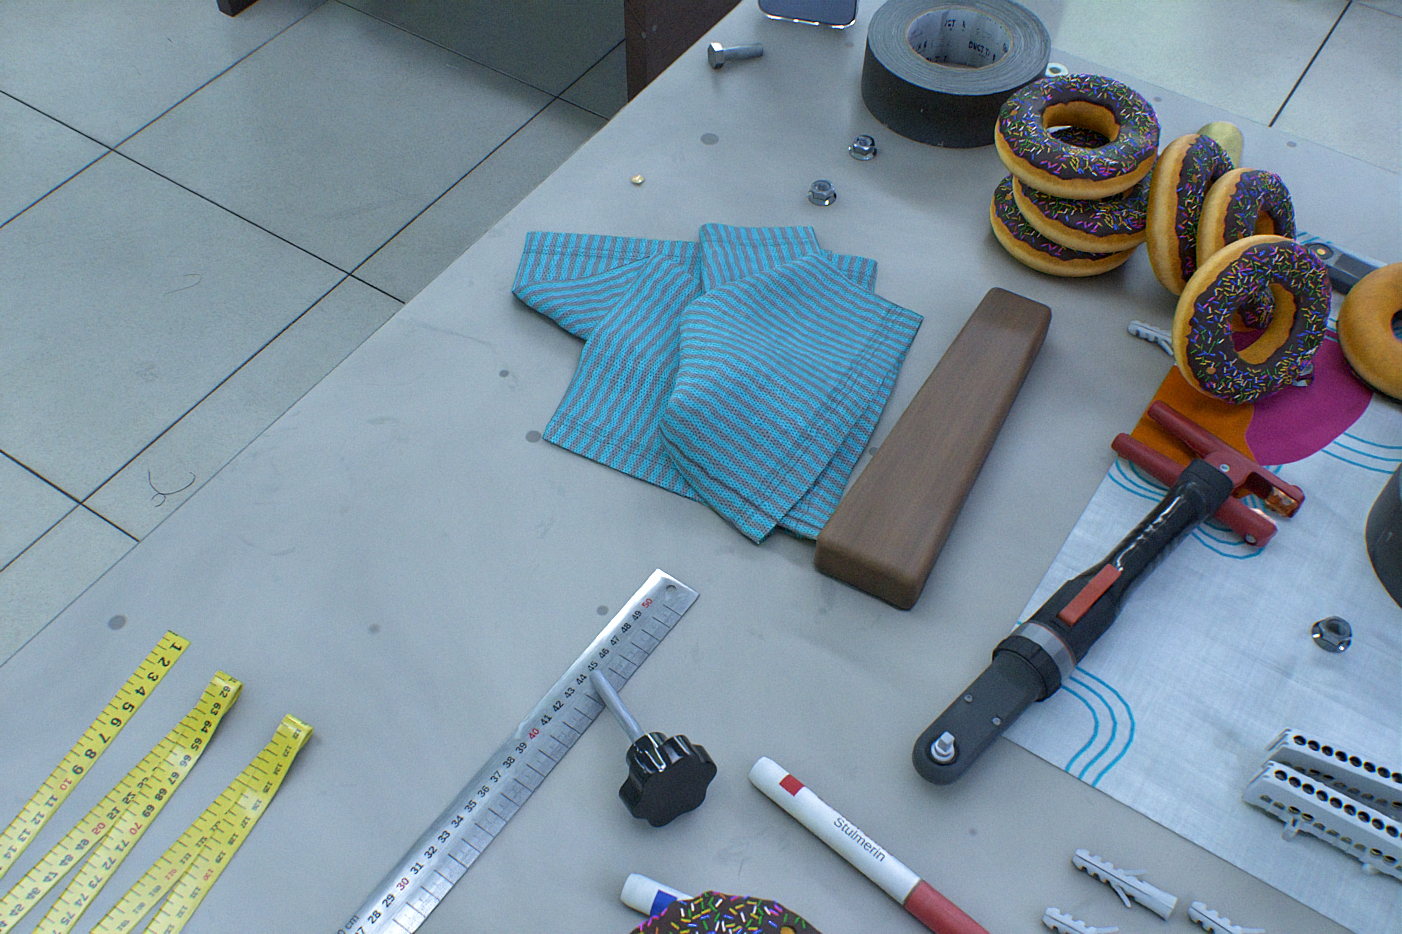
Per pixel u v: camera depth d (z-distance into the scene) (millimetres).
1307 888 677
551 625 768
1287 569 792
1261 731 729
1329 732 729
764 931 526
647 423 855
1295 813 686
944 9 1051
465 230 2064
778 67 1083
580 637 763
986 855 687
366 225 2069
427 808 701
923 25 1055
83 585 1672
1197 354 828
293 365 1895
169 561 793
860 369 866
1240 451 846
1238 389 844
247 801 701
